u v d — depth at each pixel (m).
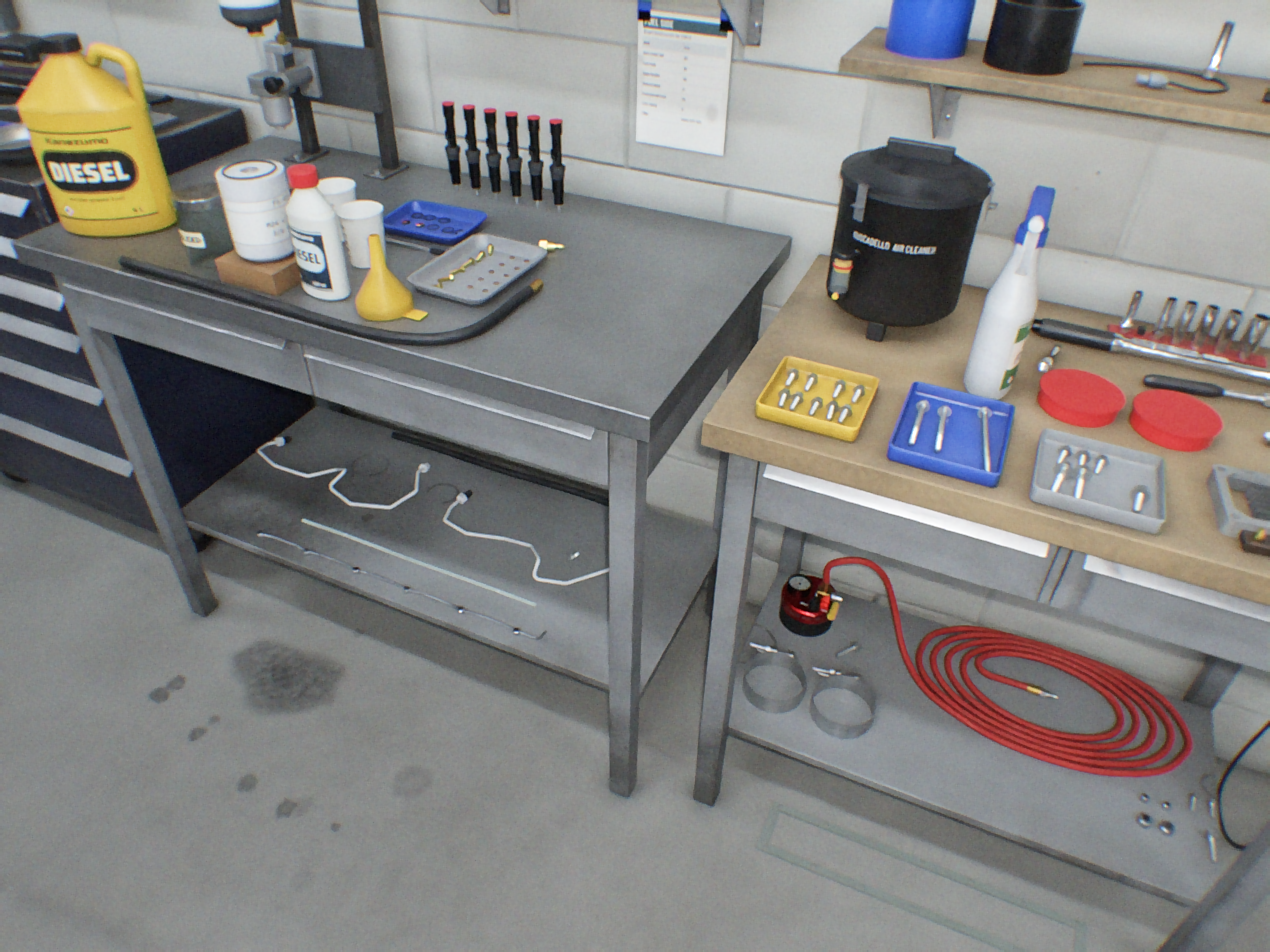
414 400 1.290
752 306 1.520
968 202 1.145
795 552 1.826
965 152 1.333
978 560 1.100
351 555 1.797
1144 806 1.459
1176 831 1.424
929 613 1.868
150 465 1.744
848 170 1.207
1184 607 1.017
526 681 1.882
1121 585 1.035
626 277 1.382
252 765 1.707
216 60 1.826
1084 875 1.570
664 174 1.560
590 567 1.787
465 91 1.627
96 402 1.783
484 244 1.450
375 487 1.966
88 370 1.766
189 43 1.830
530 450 1.248
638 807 1.659
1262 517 0.973
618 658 1.436
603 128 1.556
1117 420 1.141
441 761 1.726
